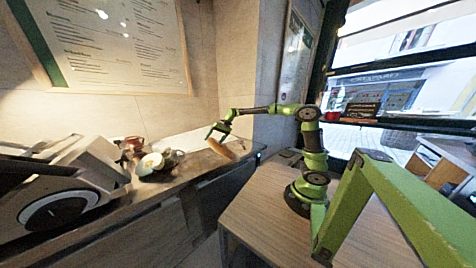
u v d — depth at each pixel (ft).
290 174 2.205
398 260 0.990
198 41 3.240
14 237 0.841
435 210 0.252
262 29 2.518
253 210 1.465
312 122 1.156
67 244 1.029
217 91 4.081
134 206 1.241
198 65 3.412
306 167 1.370
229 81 3.514
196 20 3.071
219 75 3.807
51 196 0.880
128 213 1.220
